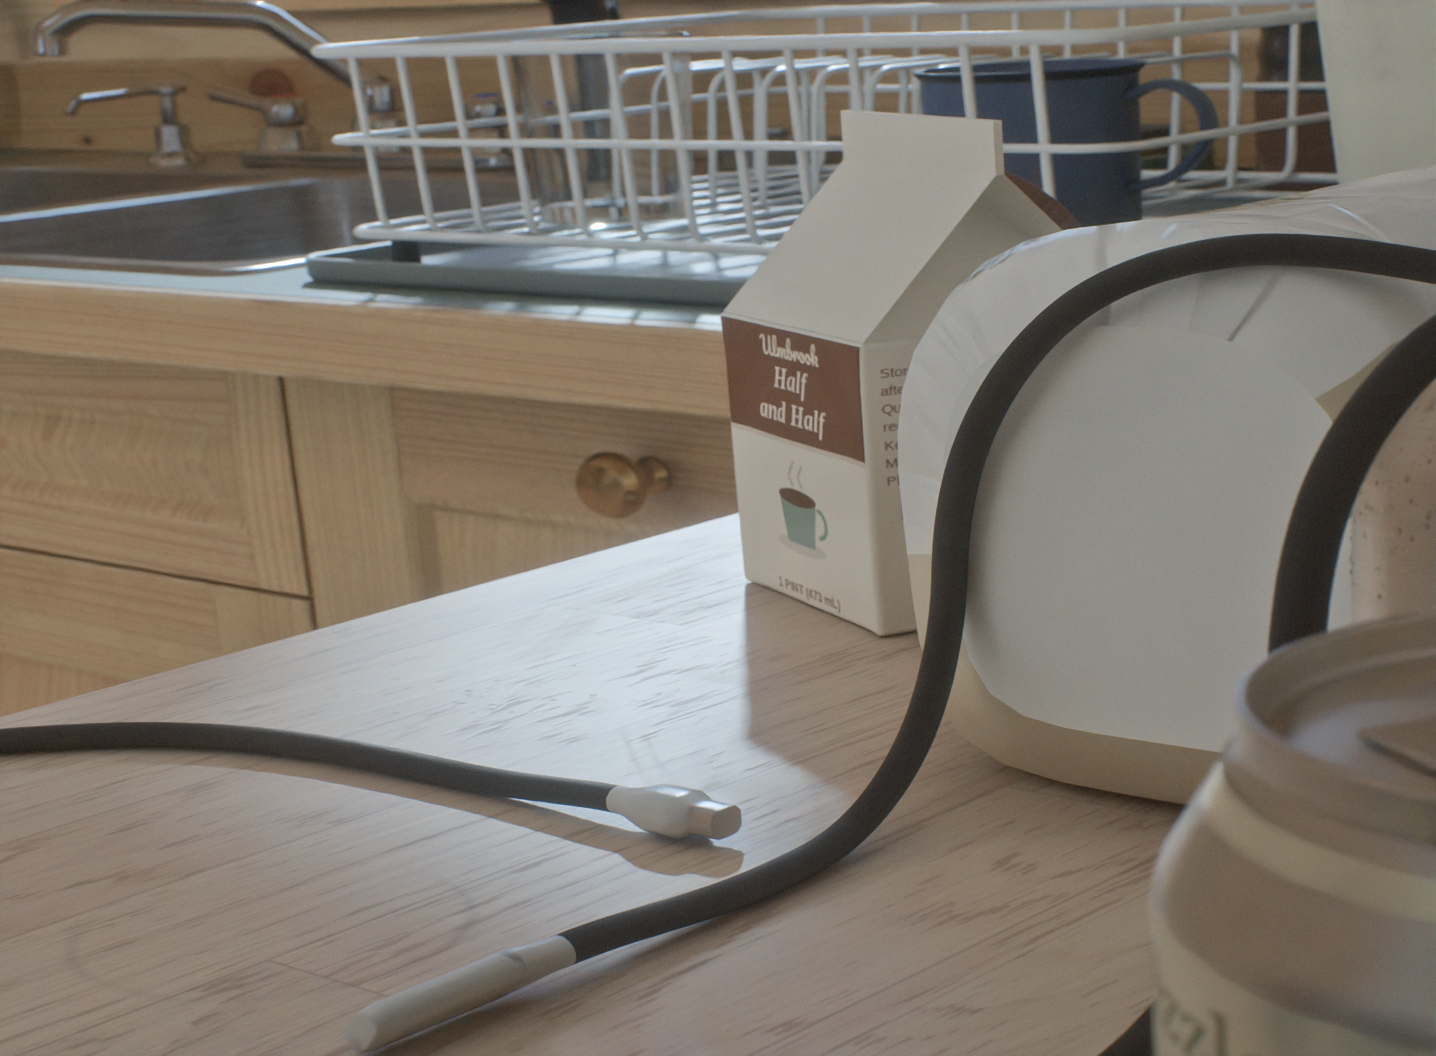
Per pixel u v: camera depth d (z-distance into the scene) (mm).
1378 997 159
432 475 1200
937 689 470
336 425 1232
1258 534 429
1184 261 420
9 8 2253
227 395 1277
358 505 1239
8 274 1332
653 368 1038
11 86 2250
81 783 516
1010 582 468
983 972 400
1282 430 420
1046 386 450
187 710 563
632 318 1060
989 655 476
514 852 464
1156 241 434
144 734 535
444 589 1230
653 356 1037
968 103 987
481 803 492
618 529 1138
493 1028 388
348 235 1814
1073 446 449
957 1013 385
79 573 1399
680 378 1031
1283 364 416
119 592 1381
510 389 1093
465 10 1917
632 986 401
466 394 1170
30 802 506
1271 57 1368
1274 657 189
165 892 453
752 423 627
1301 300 414
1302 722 182
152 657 1379
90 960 424
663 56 1072
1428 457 308
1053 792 481
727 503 1090
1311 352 414
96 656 1411
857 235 603
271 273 1277
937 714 470
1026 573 465
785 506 619
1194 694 447
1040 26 1616
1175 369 431
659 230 1169
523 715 547
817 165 1236
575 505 1147
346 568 1258
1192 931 173
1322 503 297
